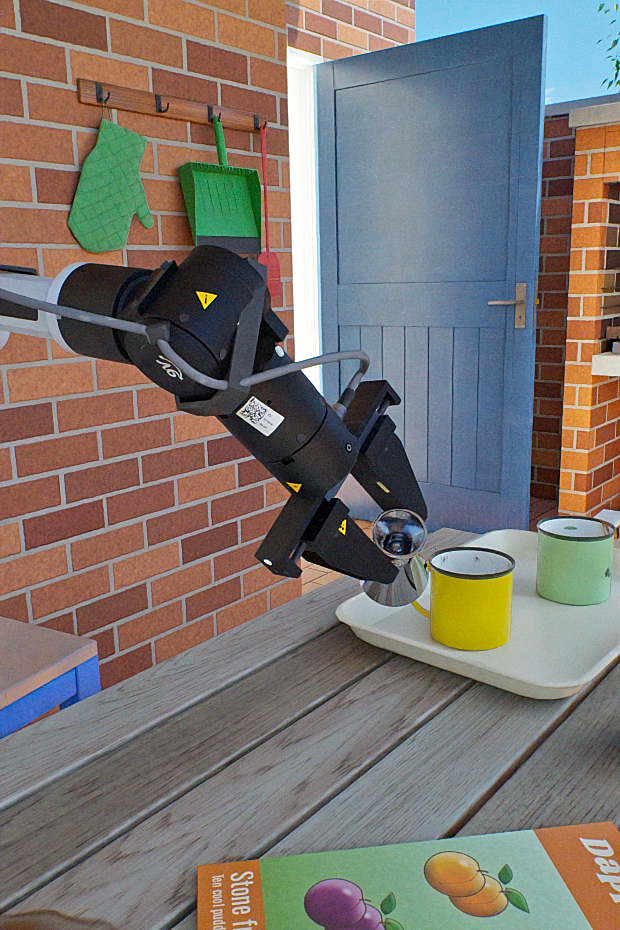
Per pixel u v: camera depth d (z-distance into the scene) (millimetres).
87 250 1873
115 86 1873
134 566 2114
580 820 555
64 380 1883
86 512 1976
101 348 483
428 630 850
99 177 1844
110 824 563
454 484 3472
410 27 4016
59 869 524
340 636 850
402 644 783
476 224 3187
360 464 552
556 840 528
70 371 1892
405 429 3567
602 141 2922
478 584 782
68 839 549
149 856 531
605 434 3300
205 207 2094
